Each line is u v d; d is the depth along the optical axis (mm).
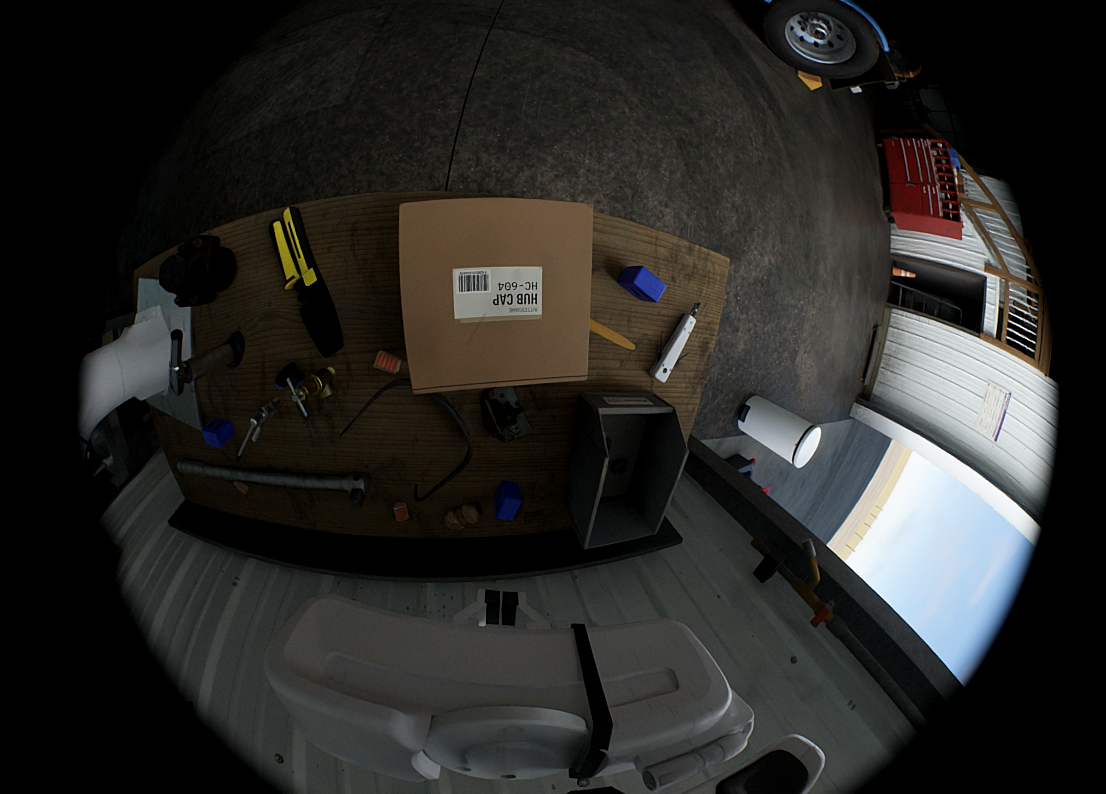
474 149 857
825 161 1269
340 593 347
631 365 464
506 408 412
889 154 1147
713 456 868
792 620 368
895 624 177
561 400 451
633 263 398
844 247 1685
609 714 53
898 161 1066
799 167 1246
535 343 293
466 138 824
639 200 1133
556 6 509
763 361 1780
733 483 721
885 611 220
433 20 416
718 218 1269
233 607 176
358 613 82
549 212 245
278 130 437
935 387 1679
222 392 251
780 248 1464
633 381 477
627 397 465
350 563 366
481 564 450
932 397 1734
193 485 249
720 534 655
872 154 1361
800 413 2255
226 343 223
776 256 1478
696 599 462
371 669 57
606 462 364
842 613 300
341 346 314
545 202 239
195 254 106
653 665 85
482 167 903
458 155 850
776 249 1457
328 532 408
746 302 1537
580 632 108
